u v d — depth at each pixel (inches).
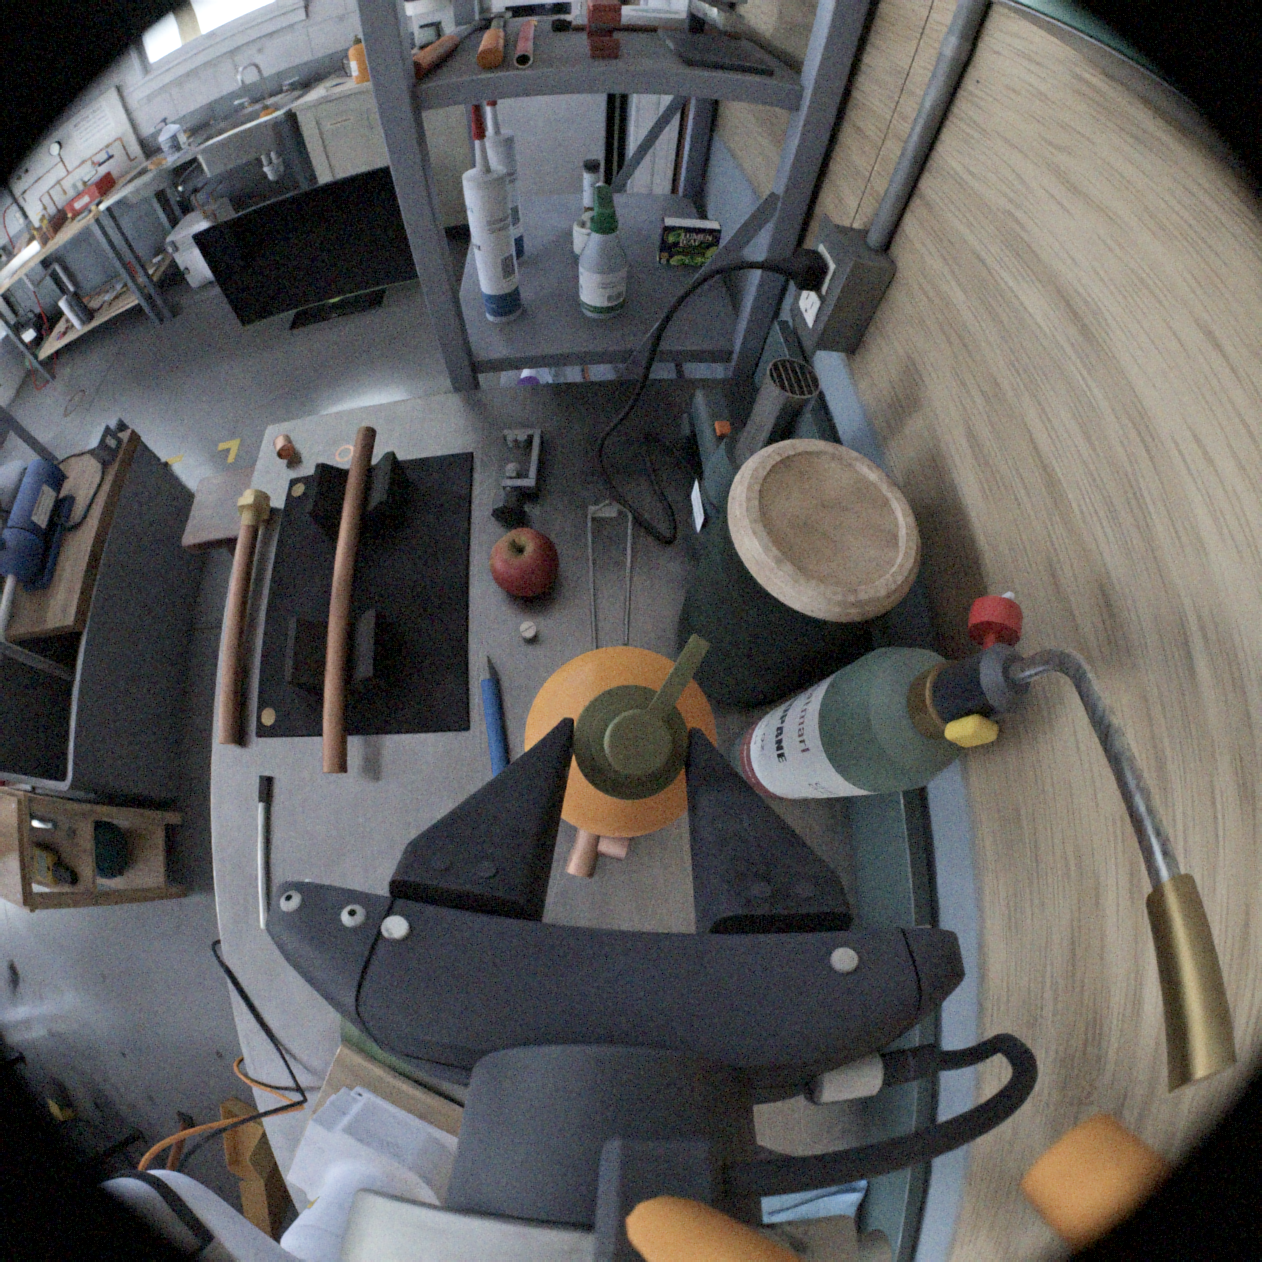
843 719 9.50
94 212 40.47
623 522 21.13
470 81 10.60
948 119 7.87
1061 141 5.15
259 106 47.64
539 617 19.69
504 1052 2.56
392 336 69.04
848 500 11.79
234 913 15.15
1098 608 7.97
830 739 10.02
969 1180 8.03
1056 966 8.12
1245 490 4.21
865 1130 13.56
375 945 3.18
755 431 13.99
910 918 13.35
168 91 35.26
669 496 21.64
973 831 12.10
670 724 6.37
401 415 22.44
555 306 25.23
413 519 20.50
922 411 13.22
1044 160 5.87
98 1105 27.14
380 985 2.91
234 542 43.83
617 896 16.72
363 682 16.87
